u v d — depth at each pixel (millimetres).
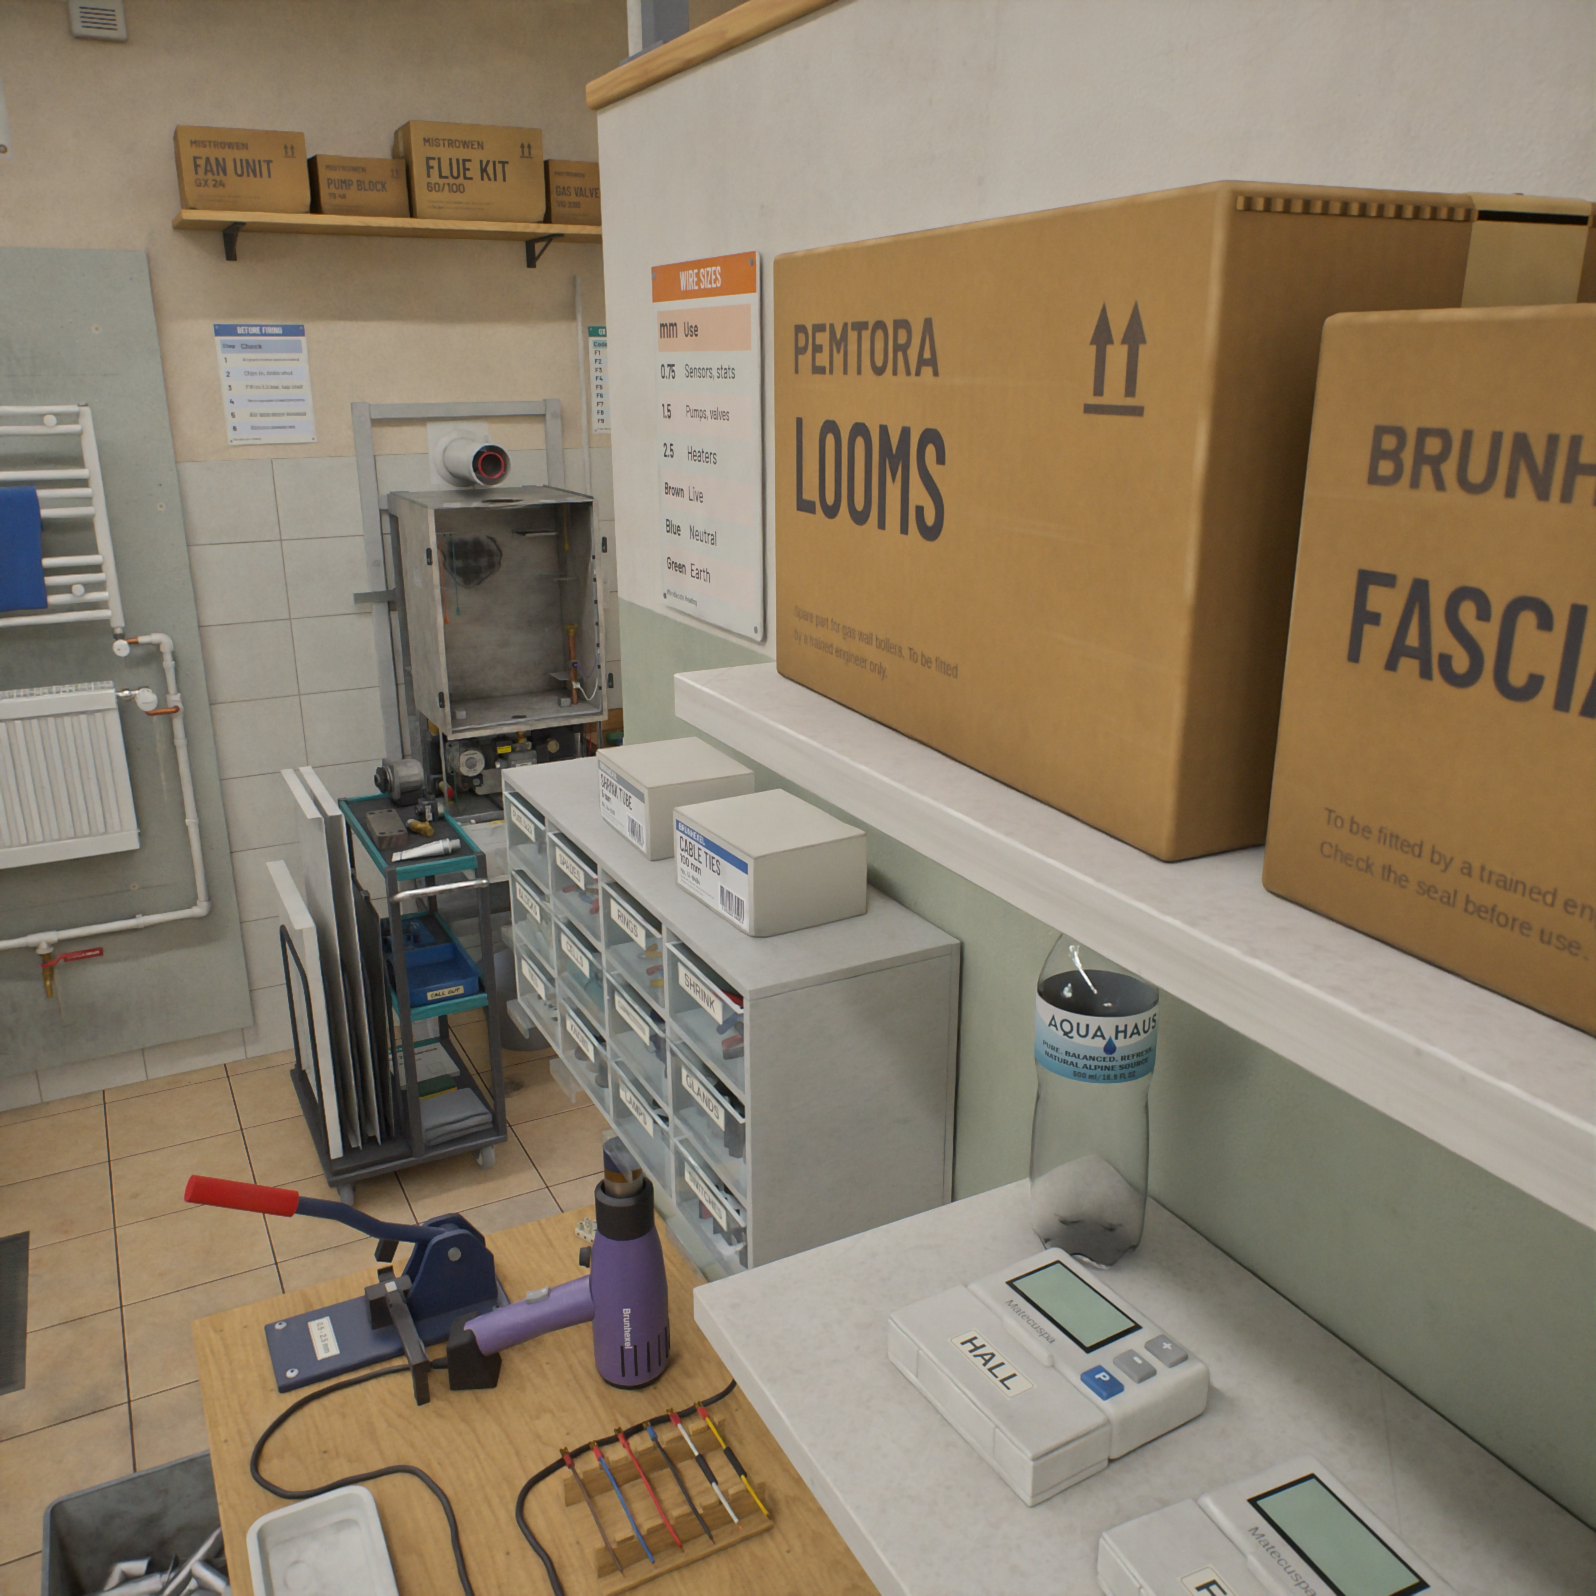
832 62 897
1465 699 287
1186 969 331
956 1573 531
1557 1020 282
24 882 3347
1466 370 276
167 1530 1841
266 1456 1217
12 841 3194
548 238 3367
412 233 3284
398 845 3030
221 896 3575
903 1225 744
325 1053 2968
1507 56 496
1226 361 329
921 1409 614
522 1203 3109
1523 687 275
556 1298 1283
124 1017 3545
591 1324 1382
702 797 1055
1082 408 373
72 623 3241
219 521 3356
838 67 891
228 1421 1258
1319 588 318
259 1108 3509
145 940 3517
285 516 3422
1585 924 270
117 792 3271
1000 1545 544
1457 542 284
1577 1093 254
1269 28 587
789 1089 873
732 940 908
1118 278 352
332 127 3241
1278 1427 603
